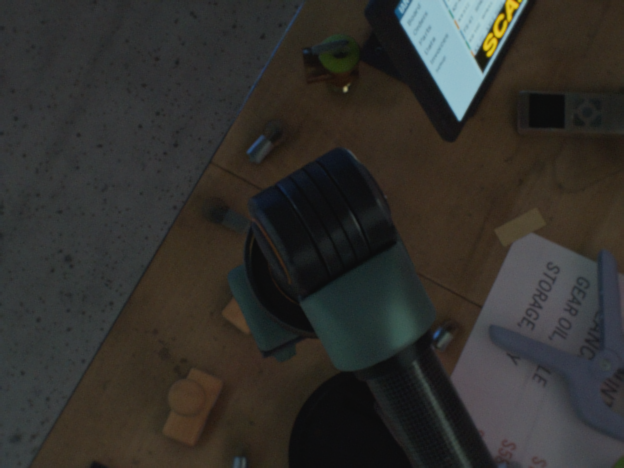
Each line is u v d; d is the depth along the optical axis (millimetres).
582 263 1336
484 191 1355
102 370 1319
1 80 2409
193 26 2428
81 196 2355
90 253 2331
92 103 2396
